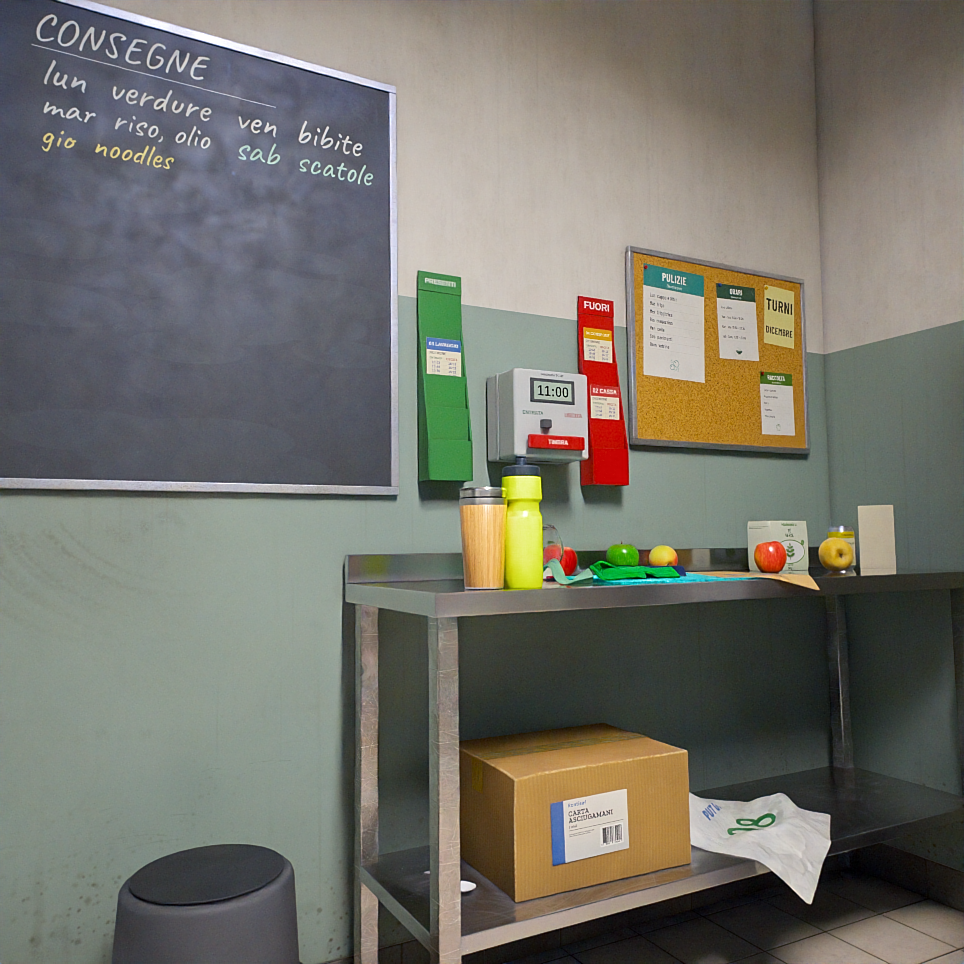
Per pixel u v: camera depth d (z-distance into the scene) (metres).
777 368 2.397
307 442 1.732
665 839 1.635
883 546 2.233
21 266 1.506
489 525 1.435
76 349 1.538
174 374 1.616
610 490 2.111
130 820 1.541
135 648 1.563
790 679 2.367
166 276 1.622
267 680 1.674
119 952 1.269
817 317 2.521
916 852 2.240
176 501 1.614
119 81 1.606
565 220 2.100
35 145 1.530
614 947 1.945
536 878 1.505
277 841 1.663
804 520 2.437
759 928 2.037
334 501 1.764
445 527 1.884
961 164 2.173
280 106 1.754
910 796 2.088
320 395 1.752
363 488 1.779
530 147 2.064
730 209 2.377
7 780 1.455
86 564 1.534
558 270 2.080
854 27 2.469
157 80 1.640
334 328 1.777
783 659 2.359
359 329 1.804
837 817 1.932
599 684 2.056
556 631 2.007
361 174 1.831
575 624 2.034
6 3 1.525
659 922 2.069
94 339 1.554
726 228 2.365
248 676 1.657
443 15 1.970
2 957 1.437
